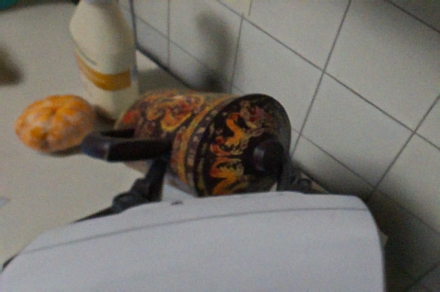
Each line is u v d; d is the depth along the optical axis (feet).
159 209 0.208
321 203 0.239
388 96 1.396
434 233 1.636
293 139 1.807
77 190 1.221
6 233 1.067
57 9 1.790
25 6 1.730
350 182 1.752
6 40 1.553
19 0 1.724
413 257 1.792
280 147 0.784
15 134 1.199
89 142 0.679
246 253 0.189
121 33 1.270
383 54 1.316
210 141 0.708
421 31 1.202
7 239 1.058
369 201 1.751
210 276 0.178
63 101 1.268
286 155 0.839
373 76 1.385
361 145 1.594
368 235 0.225
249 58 1.679
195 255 0.180
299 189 0.700
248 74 1.737
